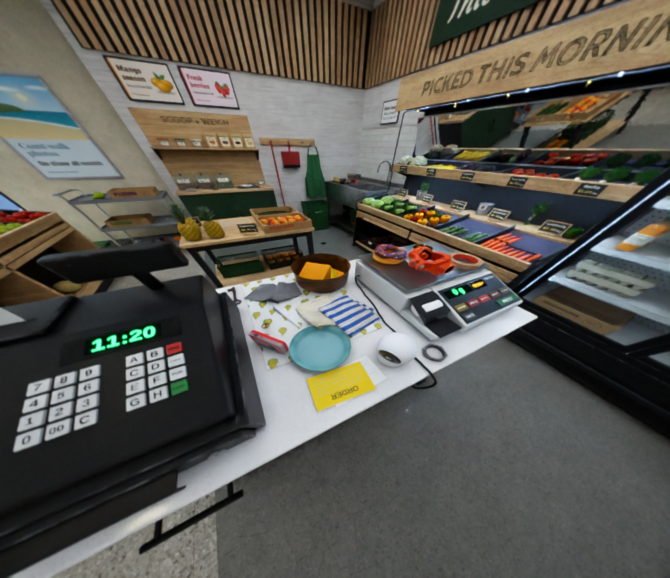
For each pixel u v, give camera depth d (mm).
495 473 858
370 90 2326
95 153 1975
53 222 1627
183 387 254
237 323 462
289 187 2893
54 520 199
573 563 673
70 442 212
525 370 1266
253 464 291
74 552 226
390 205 2008
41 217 1541
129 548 684
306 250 2707
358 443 939
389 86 2103
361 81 2290
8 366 244
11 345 258
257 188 2359
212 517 744
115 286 1950
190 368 272
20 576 213
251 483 821
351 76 2221
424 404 1087
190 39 1642
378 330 510
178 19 1544
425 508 771
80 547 229
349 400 365
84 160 1981
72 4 1347
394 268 563
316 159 2706
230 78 1884
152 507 255
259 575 645
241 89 1973
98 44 1489
